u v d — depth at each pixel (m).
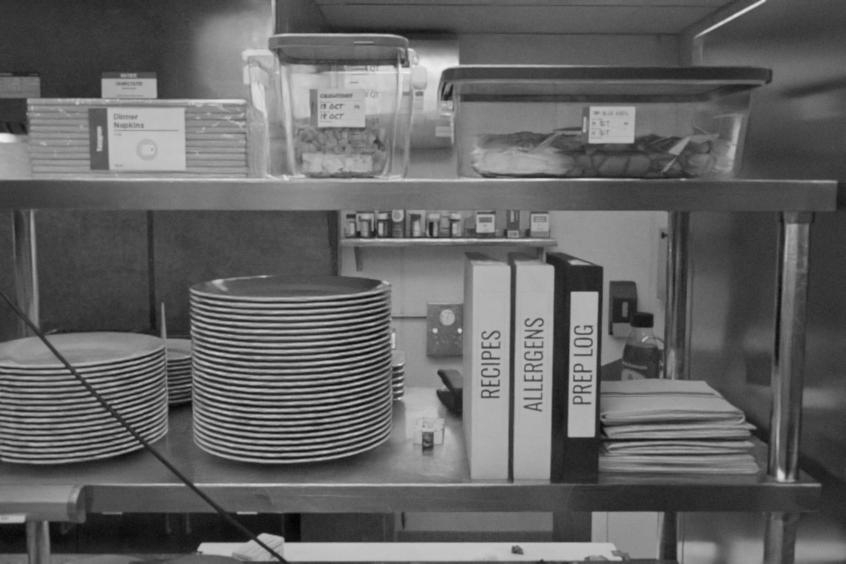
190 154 1.165
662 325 4.142
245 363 1.145
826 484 1.171
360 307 1.180
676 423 1.194
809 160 1.222
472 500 1.142
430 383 4.162
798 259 1.122
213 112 1.162
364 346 1.215
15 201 1.095
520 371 1.144
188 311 4.111
